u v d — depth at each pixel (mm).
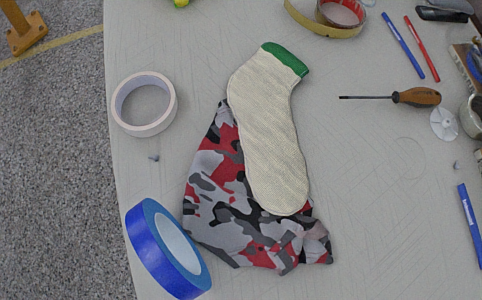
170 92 465
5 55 1438
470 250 417
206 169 445
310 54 520
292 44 526
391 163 462
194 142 468
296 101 491
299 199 432
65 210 1186
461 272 407
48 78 1381
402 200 444
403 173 457
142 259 303
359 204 442
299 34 533
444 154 468
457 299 393
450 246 421
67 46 1441
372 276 410
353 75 509
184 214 421
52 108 1329
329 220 435
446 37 551
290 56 495
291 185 438
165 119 454
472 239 423
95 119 1312
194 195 431
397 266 413
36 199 1196
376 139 474
